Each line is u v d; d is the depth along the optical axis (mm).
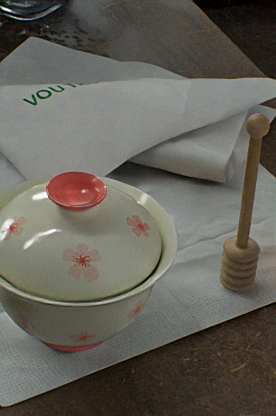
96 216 564
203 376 592
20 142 725
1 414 564
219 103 763
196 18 902
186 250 667
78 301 547
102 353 599
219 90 773
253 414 574
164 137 727
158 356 602
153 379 589
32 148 719
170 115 742
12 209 575
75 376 586
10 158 720
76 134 724
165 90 764
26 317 563
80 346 596
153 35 876
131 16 898
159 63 843
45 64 827
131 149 716
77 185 571
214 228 686
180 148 724
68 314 552
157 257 571
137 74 817
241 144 759
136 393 580
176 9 912
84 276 545
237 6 2705
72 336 565
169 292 640
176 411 572
